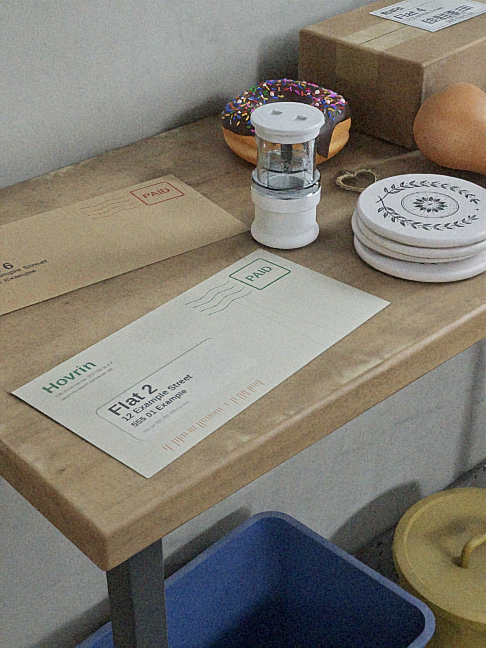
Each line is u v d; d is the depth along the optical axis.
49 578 1.063
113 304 0.687
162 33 0.874
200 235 0.760
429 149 0.823
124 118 0.884
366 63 0.874
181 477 0.549
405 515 1.373
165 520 0.544
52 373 0.622
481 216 0.717
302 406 0.598
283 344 0.645
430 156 0.830
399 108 0.869
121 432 0.577
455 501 1.396
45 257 0.734
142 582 0.600
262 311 0.676
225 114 0.851
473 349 1.474
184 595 1.146
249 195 0.814
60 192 0.820
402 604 1.109
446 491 1.410
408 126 0.870
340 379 0.619
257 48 0.954
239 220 0.781
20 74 0.798
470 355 1.475
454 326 0.667
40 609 1.074
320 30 0.905
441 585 1.276
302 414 0.593
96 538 0.519
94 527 0.520
